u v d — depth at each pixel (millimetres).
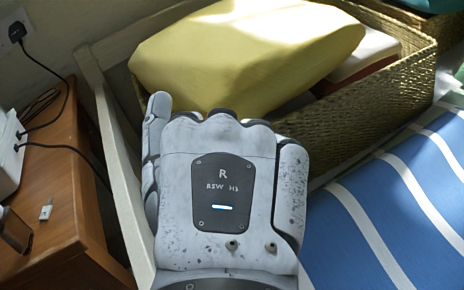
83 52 648
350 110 486
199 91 407
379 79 473
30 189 404
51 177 407
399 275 346
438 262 328
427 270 329
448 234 351
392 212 406
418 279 327
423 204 403
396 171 439
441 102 543
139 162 757
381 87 493
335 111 472
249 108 413
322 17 476
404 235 381
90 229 426
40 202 374
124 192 417
